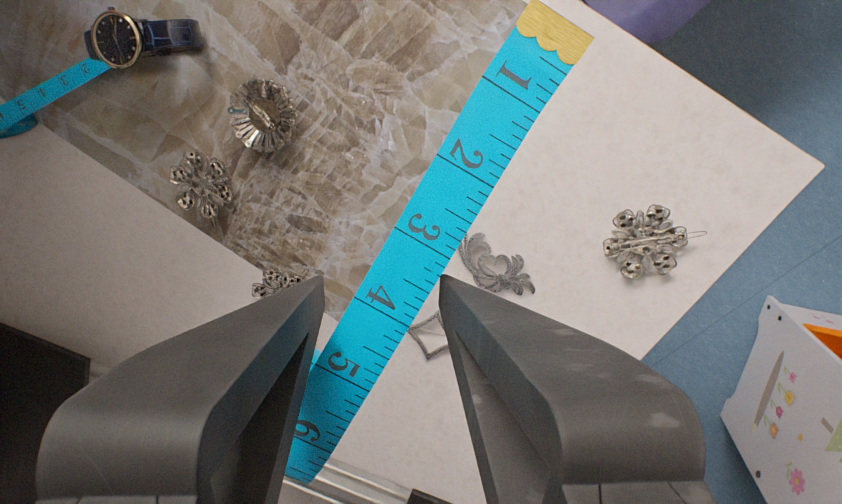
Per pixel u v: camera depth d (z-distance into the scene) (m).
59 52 0.446
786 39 1.066
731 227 0.382
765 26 1.066
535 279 0.423
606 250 0.395
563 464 0.071
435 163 0.130
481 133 0.129
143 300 0.506
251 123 0.417
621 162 0.384
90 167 0.474
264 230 0.457
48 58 0.449
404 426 0.490
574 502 0.069
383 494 0.500
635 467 0.071
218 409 0.074
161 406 0.072
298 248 0.456
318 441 0.143
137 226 0.483
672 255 0.396
